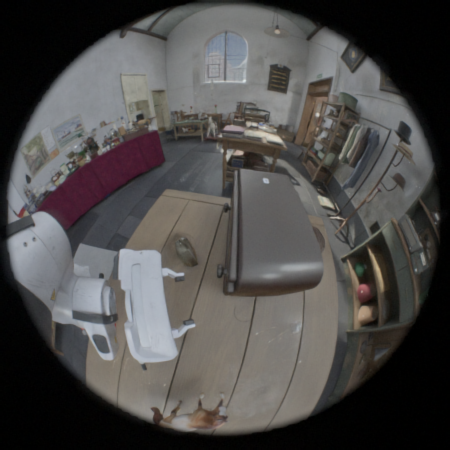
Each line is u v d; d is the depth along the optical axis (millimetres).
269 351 171
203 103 3912
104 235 1142
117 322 180
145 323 119
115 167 1466
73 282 72
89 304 71
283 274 137
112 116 1915
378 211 760
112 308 115
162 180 1876
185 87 3320
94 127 1552
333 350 124
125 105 2104
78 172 948
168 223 406
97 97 1083
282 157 2731
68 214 1004
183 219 419
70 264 79
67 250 72
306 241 163
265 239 165
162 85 2965
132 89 1926
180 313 233
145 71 1816
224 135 1130
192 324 162
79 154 1048
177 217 424
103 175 1348
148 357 80
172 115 4458
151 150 1854
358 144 757
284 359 149
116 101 1728
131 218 1342
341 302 717
